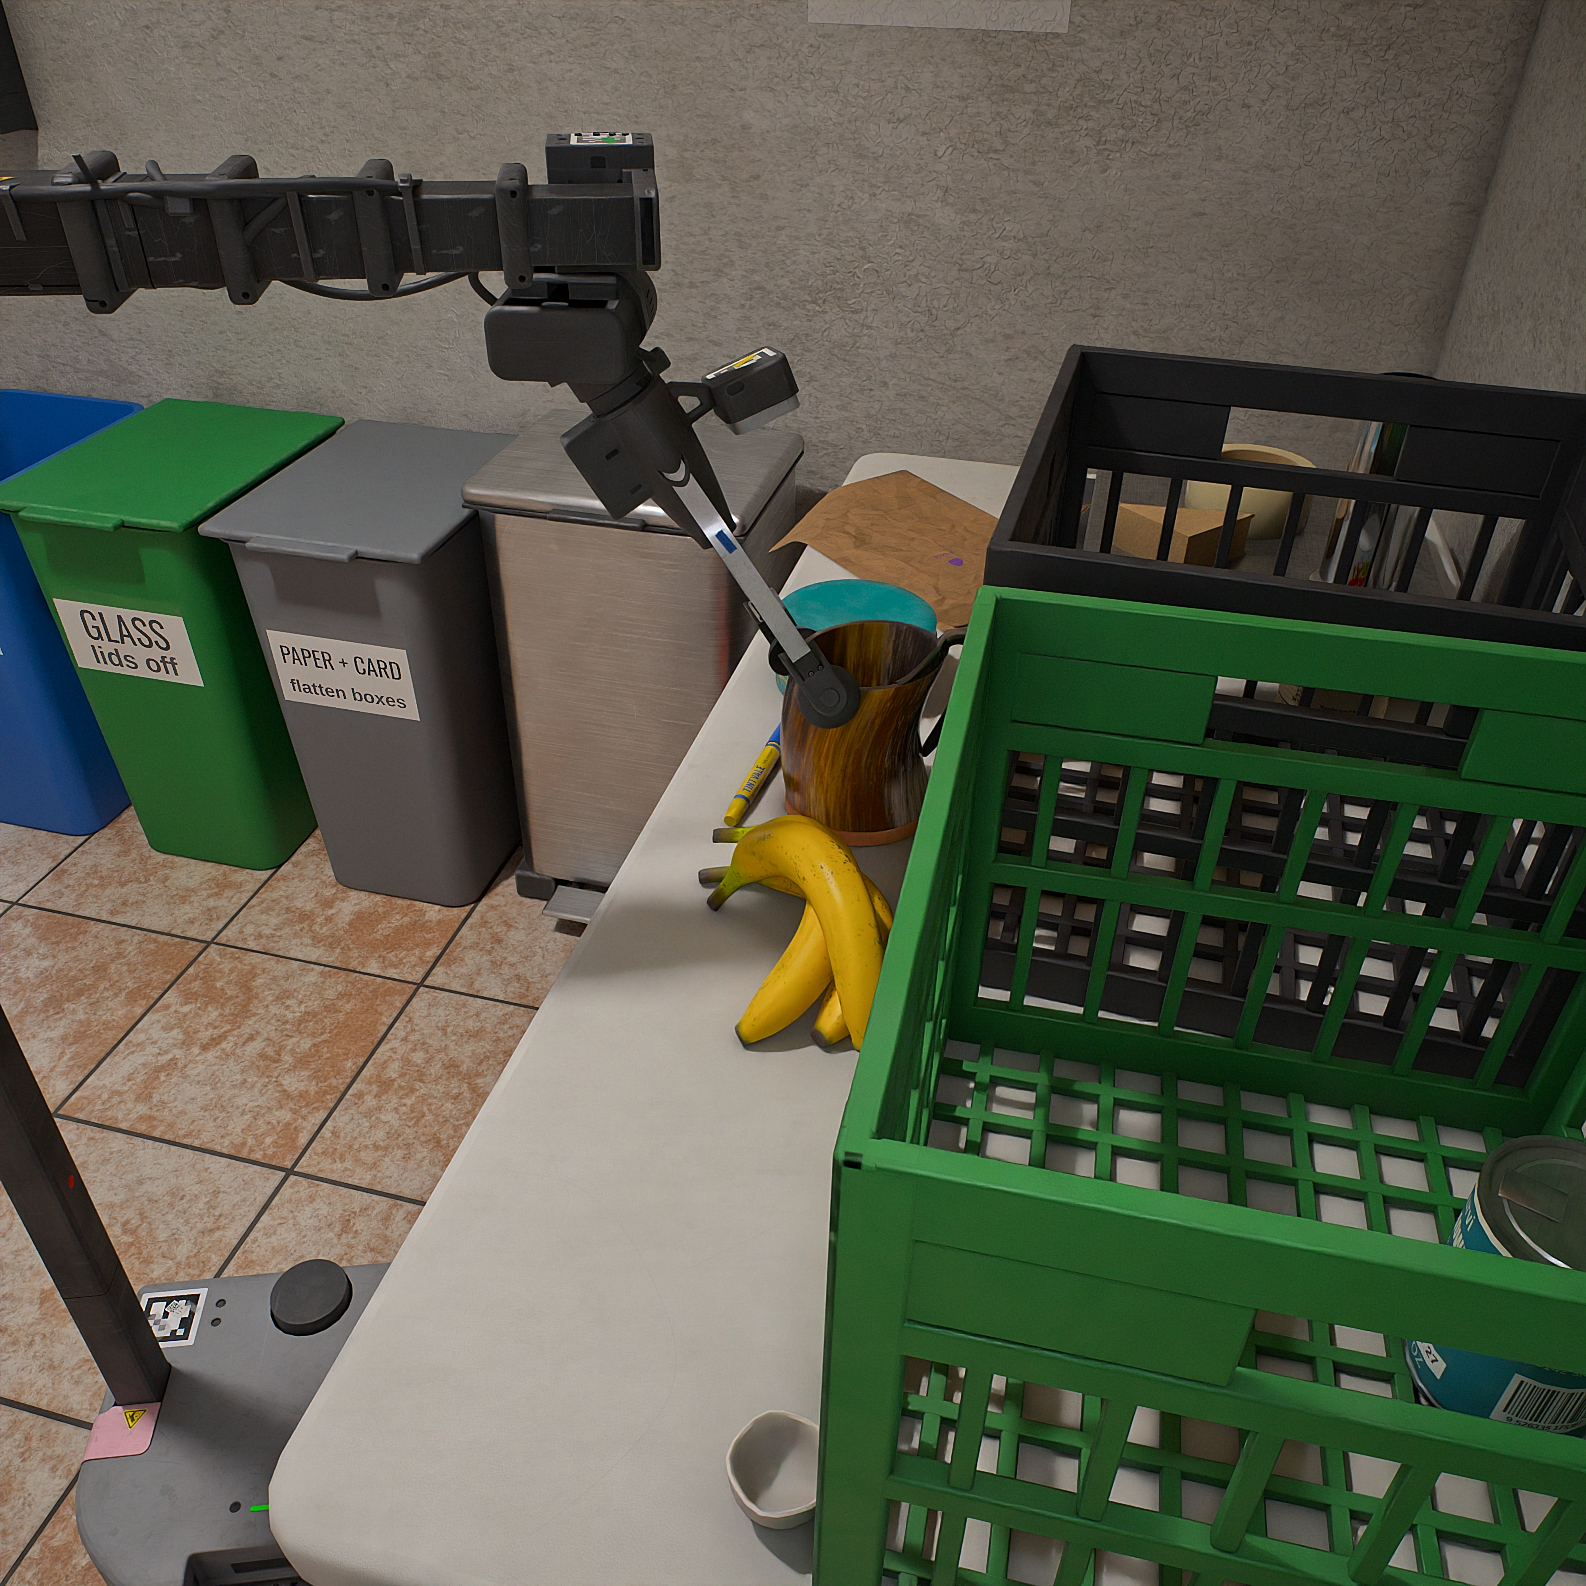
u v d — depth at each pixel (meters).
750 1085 0.721
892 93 1.566
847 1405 0.397
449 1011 1.795
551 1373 0.584
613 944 0.812
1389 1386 0.583
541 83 1.660
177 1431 1.154
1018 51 1.509
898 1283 0.357
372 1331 0.599
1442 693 0.564
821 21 1.542
